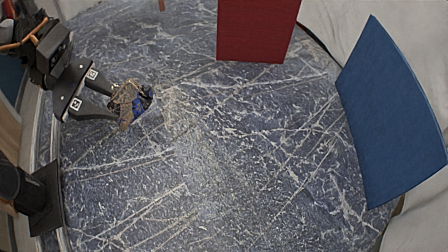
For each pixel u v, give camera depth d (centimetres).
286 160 35.7
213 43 52.7
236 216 29.4
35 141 28.0
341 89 45.4
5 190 10.0
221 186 32.0
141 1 67.2
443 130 24.0
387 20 34.4
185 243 26.1
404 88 23.2
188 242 26.3
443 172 19.6
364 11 39.1
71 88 23.8
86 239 22.5
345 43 49.6
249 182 32.8
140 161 32.7
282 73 48.6
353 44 47.2
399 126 24.4
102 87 28.1
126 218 26.6
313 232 28.3
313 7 57.9
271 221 29.3
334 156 36.8
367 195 31.2
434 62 25.1
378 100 30.7
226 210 29.8
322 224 29.0
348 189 32.8
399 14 30.4
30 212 17.4
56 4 50.4
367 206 30.4
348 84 42.1
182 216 28.5
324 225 28.9
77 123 34.8
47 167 25.2
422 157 18.1
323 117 42.1
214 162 34.3
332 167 35.4
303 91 45.9
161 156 33.8
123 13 61.6
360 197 31.8
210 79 45.1
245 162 34.8
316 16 58.6
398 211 65.9
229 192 31.6
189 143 35.8
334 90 47.6
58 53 19.5
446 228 10.1
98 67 44.9
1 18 61.4
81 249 21.1
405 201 30.0
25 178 16.5
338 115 43.0
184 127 37.6
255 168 34.3
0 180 9.2
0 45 9.1
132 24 56.9
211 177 32.7
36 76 19.4
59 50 19.0
